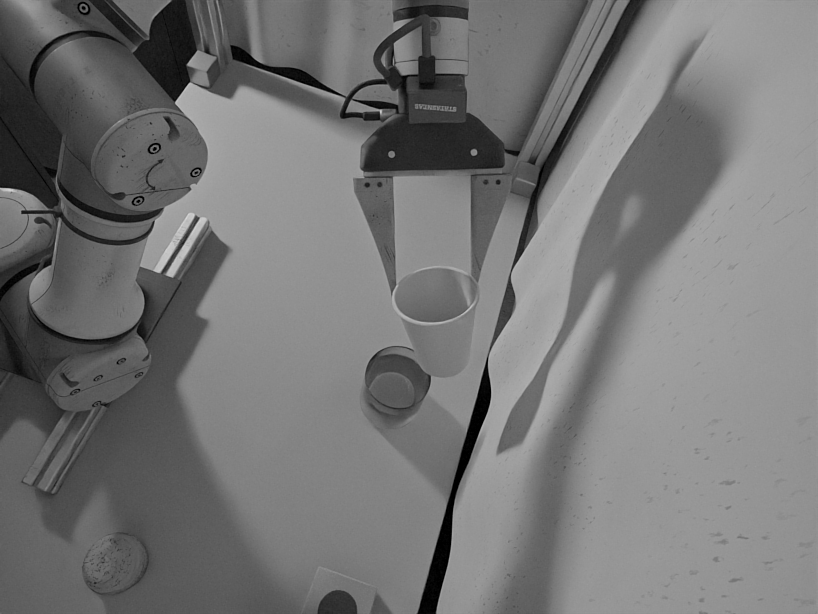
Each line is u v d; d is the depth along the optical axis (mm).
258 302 784
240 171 876
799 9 274
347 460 707
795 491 179
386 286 822
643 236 398
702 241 287
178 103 918
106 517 643
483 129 480
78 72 365
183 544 642
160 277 742
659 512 254
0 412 677
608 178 510
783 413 192
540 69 820
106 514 645
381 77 932
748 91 305
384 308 806
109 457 671
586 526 325
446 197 907
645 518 265
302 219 853
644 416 285
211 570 634
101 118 354
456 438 738
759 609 177
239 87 950
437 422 744
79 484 654
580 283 507
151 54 1585
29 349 498
